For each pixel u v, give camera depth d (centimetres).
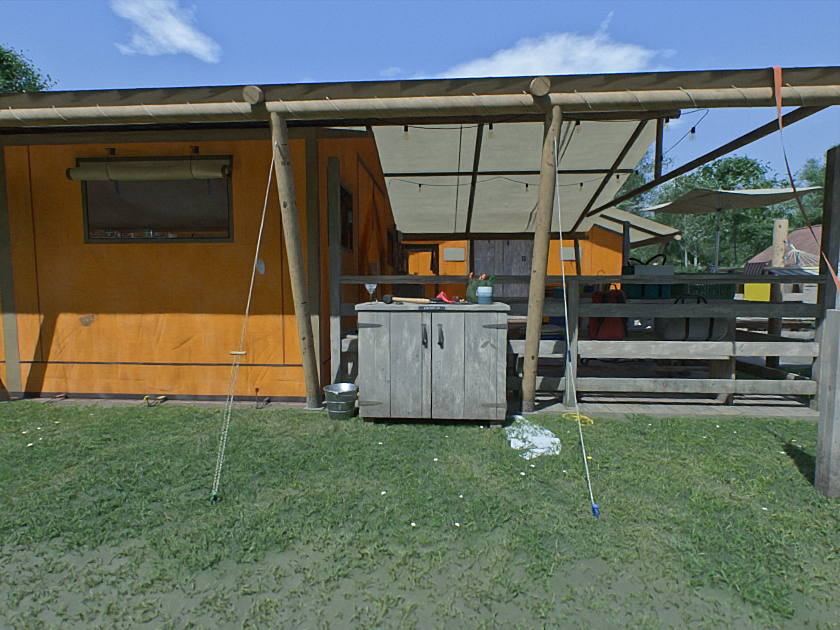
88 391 326.4
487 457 213.7
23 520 154.8
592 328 317.3
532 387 280.8
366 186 500.6
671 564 130.9
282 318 311.9
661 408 299.9
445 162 639.4
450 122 535.2
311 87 223.0
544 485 182.5
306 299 269.1
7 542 144.1
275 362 314.6
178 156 306.8
